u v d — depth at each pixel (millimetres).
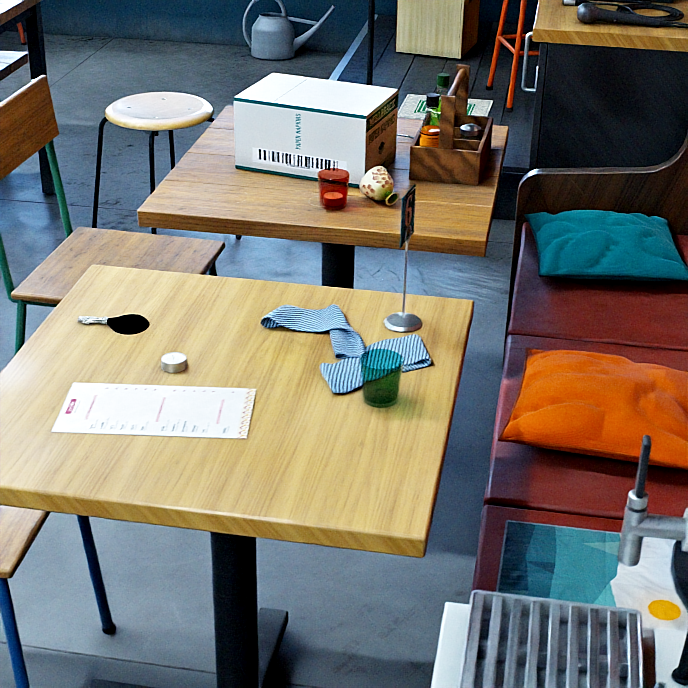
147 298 2193
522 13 4763
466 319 2144
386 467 1747
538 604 1199
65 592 2654
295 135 2665
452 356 2029
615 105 3256
